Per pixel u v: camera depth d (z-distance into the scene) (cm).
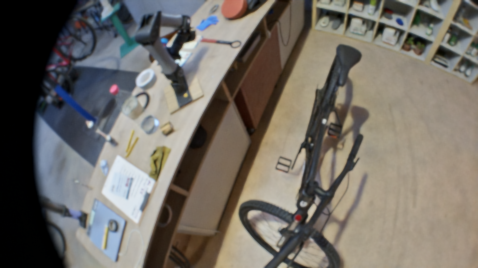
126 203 79.4
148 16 64.2
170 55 87.4
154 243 90.4
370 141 194.7
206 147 109.4
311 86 220.3
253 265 158.4
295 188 181.9
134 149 90.1
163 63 78.6
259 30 134.4
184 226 110.3
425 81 220.5
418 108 206.5
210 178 136.3
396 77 222.7
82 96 247.2
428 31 193.8
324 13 271.0
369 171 184.1
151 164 82.3
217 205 157.3
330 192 82.1
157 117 96.1
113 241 70.4
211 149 128.3
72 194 183.2
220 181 152.8
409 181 178.1
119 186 82.5
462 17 170.1
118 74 253.1
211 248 164.2
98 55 286.8
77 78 270.3
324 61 233.3
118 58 270.2
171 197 99.7
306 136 157.7
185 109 96.7
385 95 213.5
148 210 78.7
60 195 182.2
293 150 194.8
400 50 235.1
